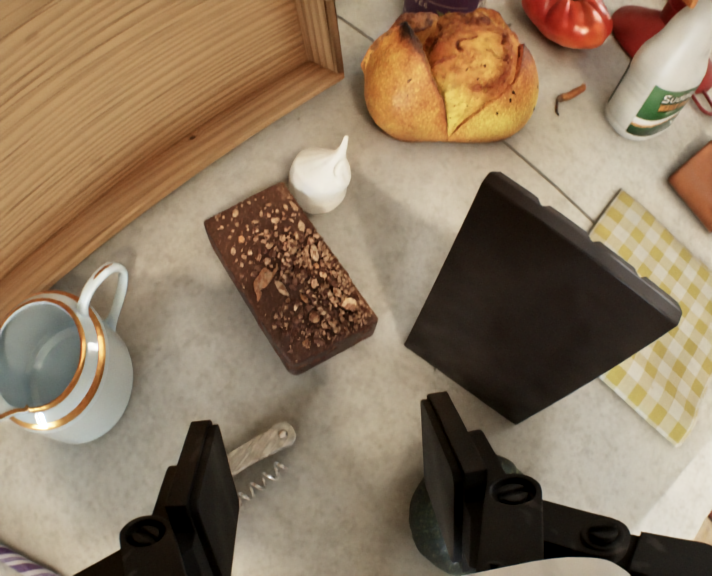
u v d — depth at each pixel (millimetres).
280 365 333
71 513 285
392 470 312
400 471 312
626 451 322
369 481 309
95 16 276
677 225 396
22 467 292
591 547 89
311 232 334
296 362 304
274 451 309
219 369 330
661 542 88
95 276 265
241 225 336
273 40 386
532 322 229
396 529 298
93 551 277
